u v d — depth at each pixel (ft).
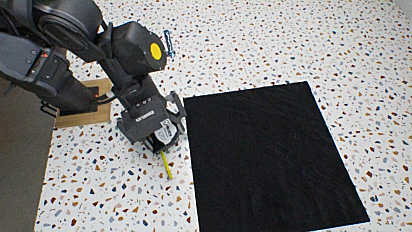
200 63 1.773
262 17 2.008
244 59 1.787
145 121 0.863
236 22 1.982
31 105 4.748
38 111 4.680
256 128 1.507
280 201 1.293
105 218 1.265
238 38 1.893
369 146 1.443
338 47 1.832
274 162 1.398
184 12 2.050
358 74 1.705
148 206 1.291
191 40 1.888
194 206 1.288
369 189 1.322
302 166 1.385
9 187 3.982
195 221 1.252
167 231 1.231
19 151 4.284
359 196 1.305
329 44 1.849
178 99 1.204
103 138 1.488
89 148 1.457
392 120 1.525
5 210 3.811
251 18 2.004
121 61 0.866
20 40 1.054
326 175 1.357
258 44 1.859
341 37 1.882
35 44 1.119
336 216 1.254
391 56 1.779
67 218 1.268
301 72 1.721
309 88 1.649
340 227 1.232
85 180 1.363
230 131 1.499
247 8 2.065
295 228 1.228
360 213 1.261
